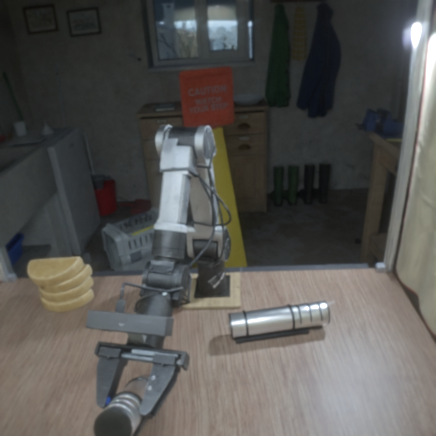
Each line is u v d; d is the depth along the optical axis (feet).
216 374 2.434
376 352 2.512
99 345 1.987
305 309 2.641
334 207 11.105
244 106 9.777
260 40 10.291
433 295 2.588
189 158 2.200
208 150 2.314
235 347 2.630
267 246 9.373
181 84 5.498
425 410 2.089
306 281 3.250
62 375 2.482
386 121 6.528
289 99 10.580
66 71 10.597
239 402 2.241
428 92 2.594
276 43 9.836
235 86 10.830
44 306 3.091
